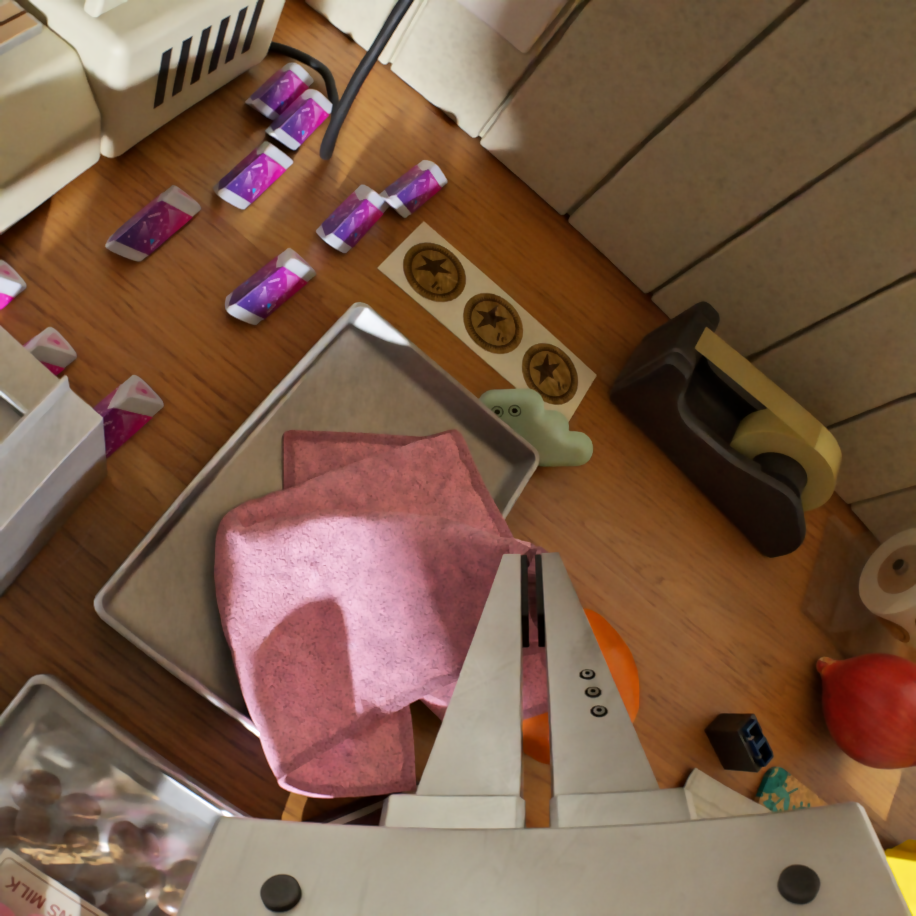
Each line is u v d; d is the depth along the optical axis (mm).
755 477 369
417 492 307
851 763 404
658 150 349
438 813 118
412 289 354
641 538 374
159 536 261
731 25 277
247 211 326
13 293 262
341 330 322
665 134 339
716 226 365
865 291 342
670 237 387
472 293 370
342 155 360
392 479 305
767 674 390
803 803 370
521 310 382
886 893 80
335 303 333
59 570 247
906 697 347
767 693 386
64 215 284
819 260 345
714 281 393
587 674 158
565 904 87
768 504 377
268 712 236
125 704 244
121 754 234
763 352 417
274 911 88
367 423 318
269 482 291
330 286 335
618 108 341
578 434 344
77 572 250
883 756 348
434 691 265
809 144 300
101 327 280
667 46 301
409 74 389
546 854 96
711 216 362
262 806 255
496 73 361
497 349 366
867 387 386
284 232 332
